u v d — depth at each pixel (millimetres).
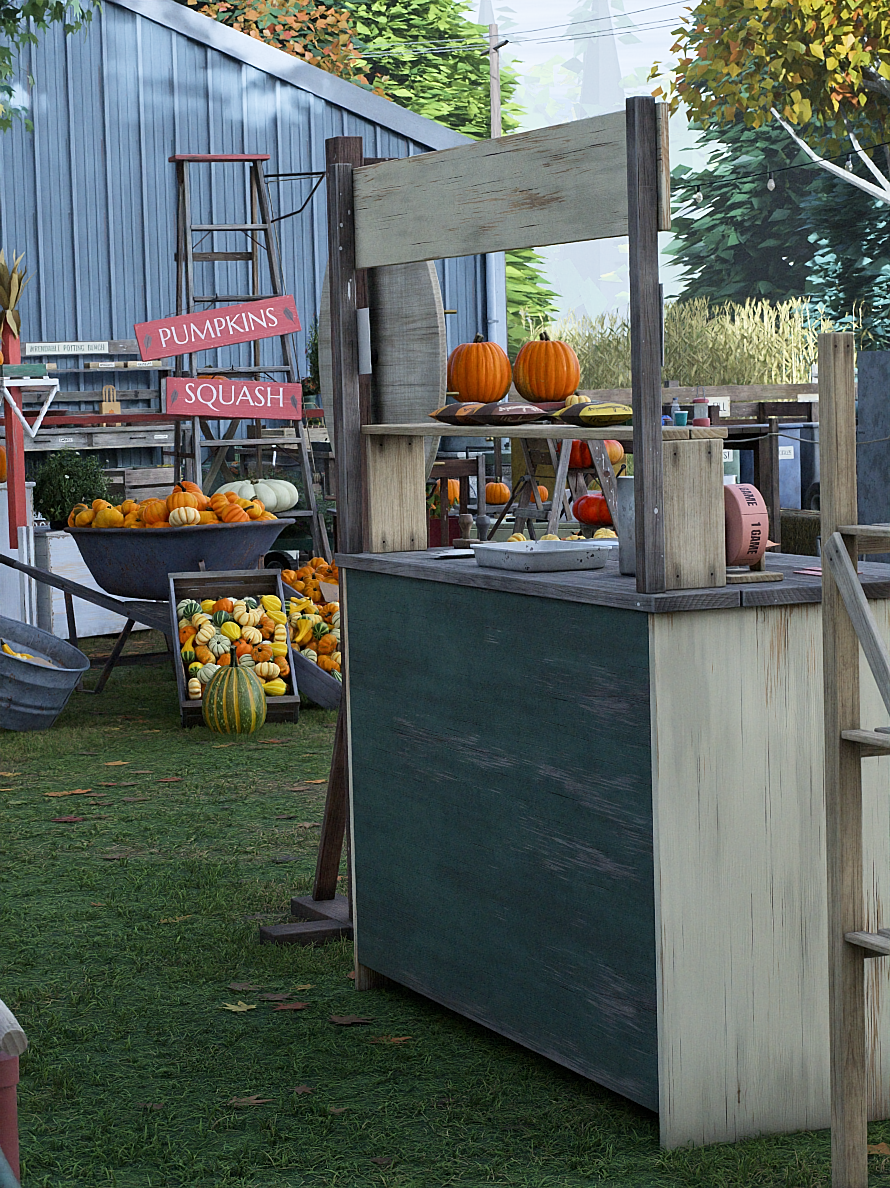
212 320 12550
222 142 23457
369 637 5483
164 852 7356
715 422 24184
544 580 4707
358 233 5500
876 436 15699
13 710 9854
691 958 4418
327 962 5906
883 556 15702
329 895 6437
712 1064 4445
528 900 4852
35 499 13256
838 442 4005
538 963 4828
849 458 4013
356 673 5560
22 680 9809
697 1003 4427
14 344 12483
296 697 9951
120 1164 4438
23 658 10070
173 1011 5511
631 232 4337
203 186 23415
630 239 4341
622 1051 4542
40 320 22920
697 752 4400
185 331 12506
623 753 4478
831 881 4073
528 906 4854
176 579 10391
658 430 4351
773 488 16561
